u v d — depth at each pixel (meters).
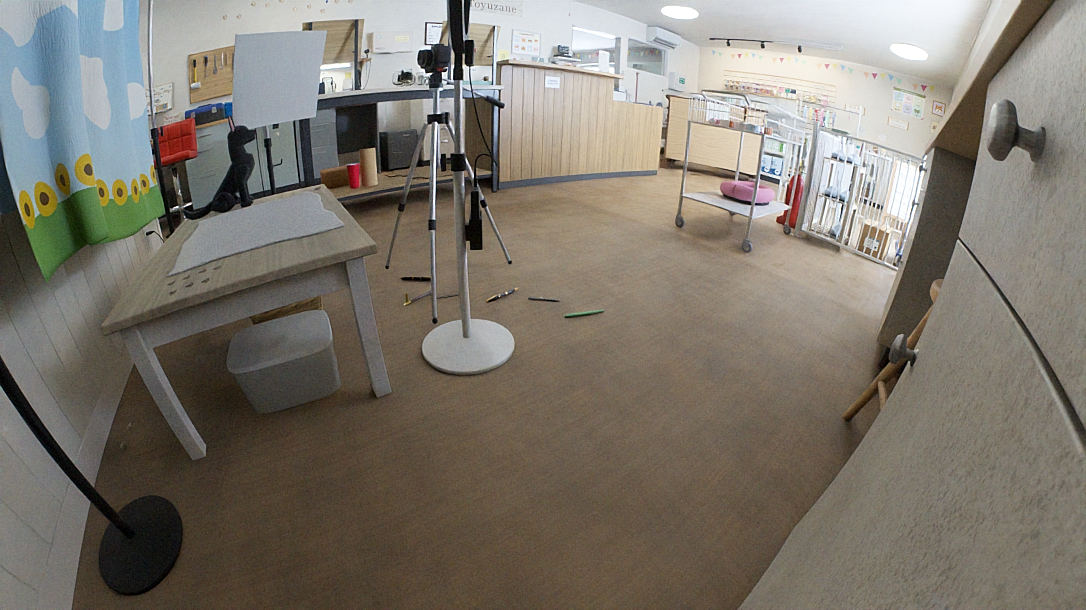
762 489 0.627
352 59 1.836
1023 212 0.086
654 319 1.225
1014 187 0.100
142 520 0.374
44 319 0.362
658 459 0.721
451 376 0.941
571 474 0.691
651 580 0.485
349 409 0.802
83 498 0.337
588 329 1.162
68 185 0.321
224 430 0.668
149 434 0.582
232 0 2.138
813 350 1.064
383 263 1.564
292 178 3.065
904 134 3.982
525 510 0.614
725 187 2.118
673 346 1.089
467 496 0.633
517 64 2.433
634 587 0.476
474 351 1.003
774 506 0.586
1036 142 0.068
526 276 1.483
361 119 3.645
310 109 1.270
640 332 1.154
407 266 1.540
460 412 0.831
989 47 0.113
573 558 0.529
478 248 0.895
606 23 5.021
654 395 0.900
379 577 0.464
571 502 0.632
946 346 0.177
